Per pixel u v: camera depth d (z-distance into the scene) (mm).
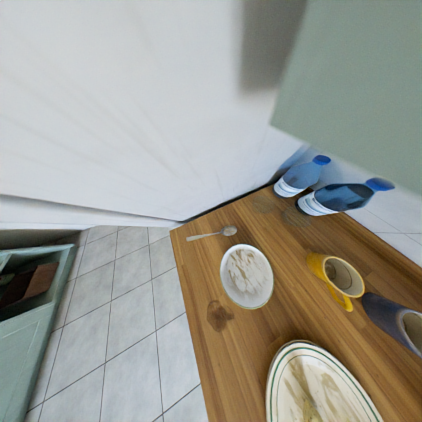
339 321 281
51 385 650
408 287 310
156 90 95
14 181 106
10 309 806
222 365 253
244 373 244
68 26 59
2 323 632
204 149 178
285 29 98
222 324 290
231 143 195
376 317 263
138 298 862
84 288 923
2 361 587
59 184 126
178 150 158
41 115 80
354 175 326
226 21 80
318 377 230
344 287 287
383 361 242
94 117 92
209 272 361
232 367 250
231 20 81
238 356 259
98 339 747
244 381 239
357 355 249
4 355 598
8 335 631
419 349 230
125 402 602
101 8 59
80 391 631
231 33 86
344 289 279
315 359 241
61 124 88
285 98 54
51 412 598
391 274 329
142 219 303
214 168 239
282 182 429
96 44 66
